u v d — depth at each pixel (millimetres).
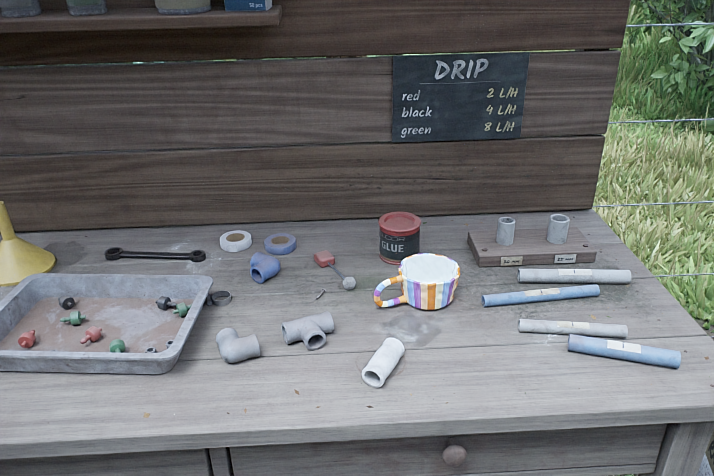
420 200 1284
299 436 790
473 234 1181
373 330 960
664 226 2840
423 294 980
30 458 841
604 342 886
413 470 894
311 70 1143
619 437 885
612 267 1110
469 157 1244
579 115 1214
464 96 1177
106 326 976
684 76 4260
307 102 1171
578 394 826
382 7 1097
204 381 862
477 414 797
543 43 1143
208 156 1212
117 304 1031
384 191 1270
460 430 801
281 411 808
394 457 879
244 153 1213
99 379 870
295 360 899
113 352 903
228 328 916
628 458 907
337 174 1246
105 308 1021
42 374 881
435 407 810
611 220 3026
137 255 1166
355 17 1102
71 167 1208
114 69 1123
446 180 1265
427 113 1190
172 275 1030
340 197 1271
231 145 1204
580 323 934
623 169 3536
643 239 2822
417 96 1172
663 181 3425
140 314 1004
